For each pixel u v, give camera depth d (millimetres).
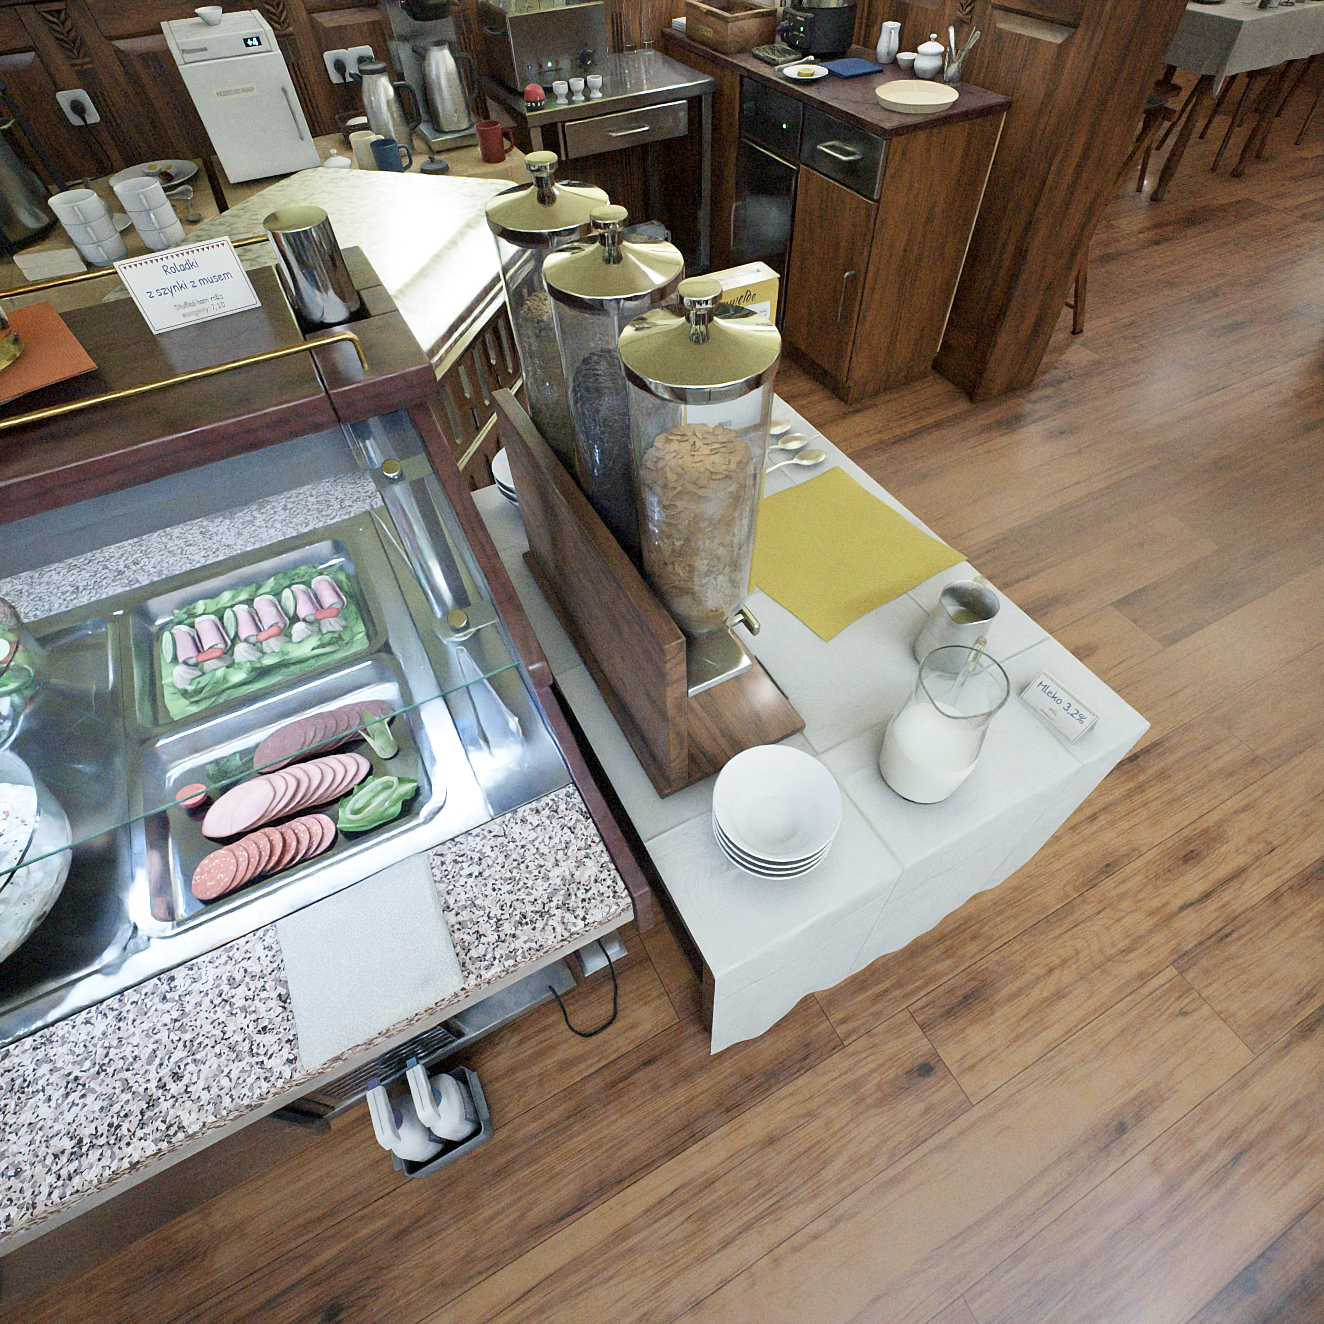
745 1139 1297
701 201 2795
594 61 2427
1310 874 1567
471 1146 1265
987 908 1541
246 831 814
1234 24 3210
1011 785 896
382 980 672
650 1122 1317
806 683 1002
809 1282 1174
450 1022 1196
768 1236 1212
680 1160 1280
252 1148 1097
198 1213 1252
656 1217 1231
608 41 2742
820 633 1054
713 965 773
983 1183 1248
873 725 956
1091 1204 1226
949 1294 1160
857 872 832
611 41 2746
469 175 2236
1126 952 1478
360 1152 1301
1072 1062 1358
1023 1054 1369
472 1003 728
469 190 1583
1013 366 2646
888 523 1200
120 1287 1194
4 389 520
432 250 1395
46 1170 593
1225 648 1958
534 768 816
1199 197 3838
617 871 739
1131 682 1896
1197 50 3360
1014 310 2432
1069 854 1610
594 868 740
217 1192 1163
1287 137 4358
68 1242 1012
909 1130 1299
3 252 1963
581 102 2368
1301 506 2304
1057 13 1956
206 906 762
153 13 2154
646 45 2703
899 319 2526
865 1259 1190
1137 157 2489
